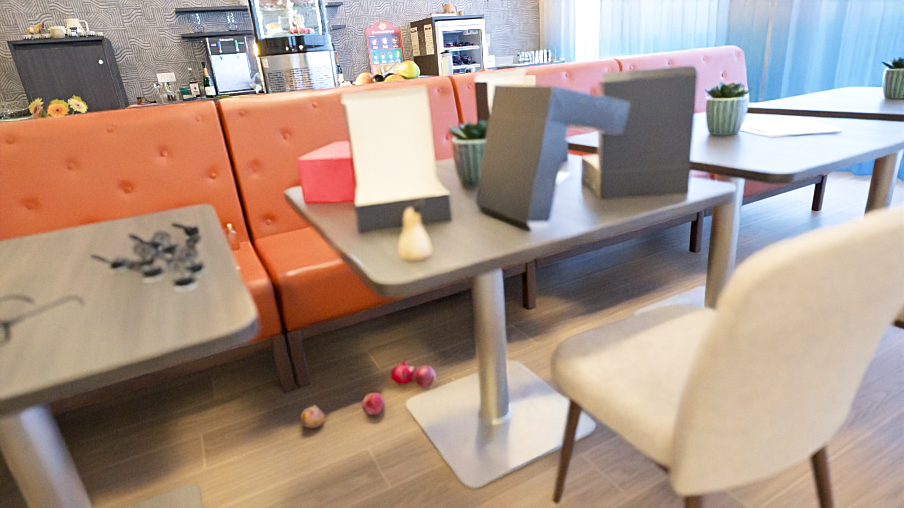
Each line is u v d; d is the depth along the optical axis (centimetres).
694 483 84.8
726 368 72.1
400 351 208.0
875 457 137.9
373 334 222.8
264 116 215.6
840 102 232.7
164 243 109.1
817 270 63.8
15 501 148.7
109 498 146.8
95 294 91.1
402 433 162.2
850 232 63.5
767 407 78.4
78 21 443.2
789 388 77.1
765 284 63.9
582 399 105.7
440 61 564.4
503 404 160.4
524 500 134.3
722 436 80.2
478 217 115.0
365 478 145.9
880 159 236.7
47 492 105.8
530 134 101.2
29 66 411.0
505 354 156.2
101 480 153.8
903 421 149.3
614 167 117.2
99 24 470.8
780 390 76.8
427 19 561.3
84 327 78.9
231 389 192.7
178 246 108.4
